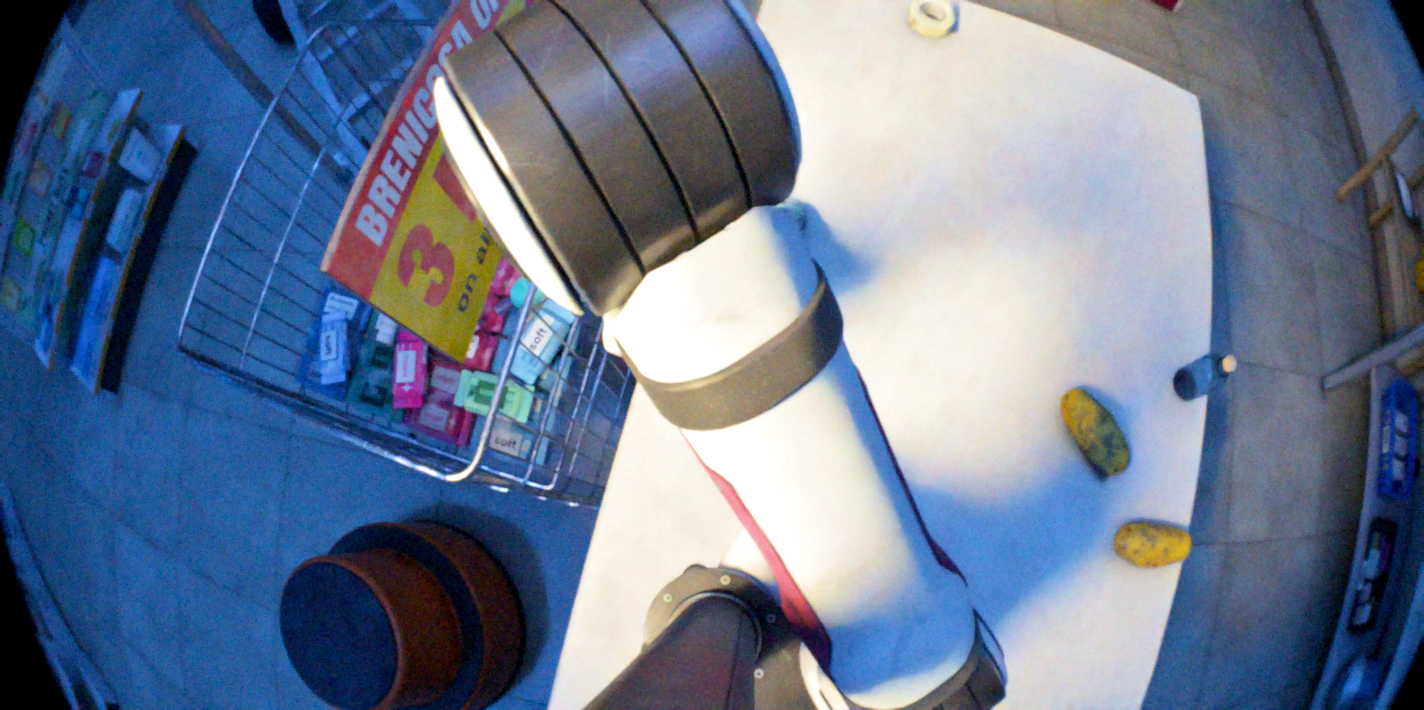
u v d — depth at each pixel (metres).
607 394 1.449
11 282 0.805
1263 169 1.543
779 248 0.157
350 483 1.419
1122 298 0.677
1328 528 1.280
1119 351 0.664
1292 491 1.320
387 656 0.927
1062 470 0.638
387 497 1.410
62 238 1.171
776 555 0.208
